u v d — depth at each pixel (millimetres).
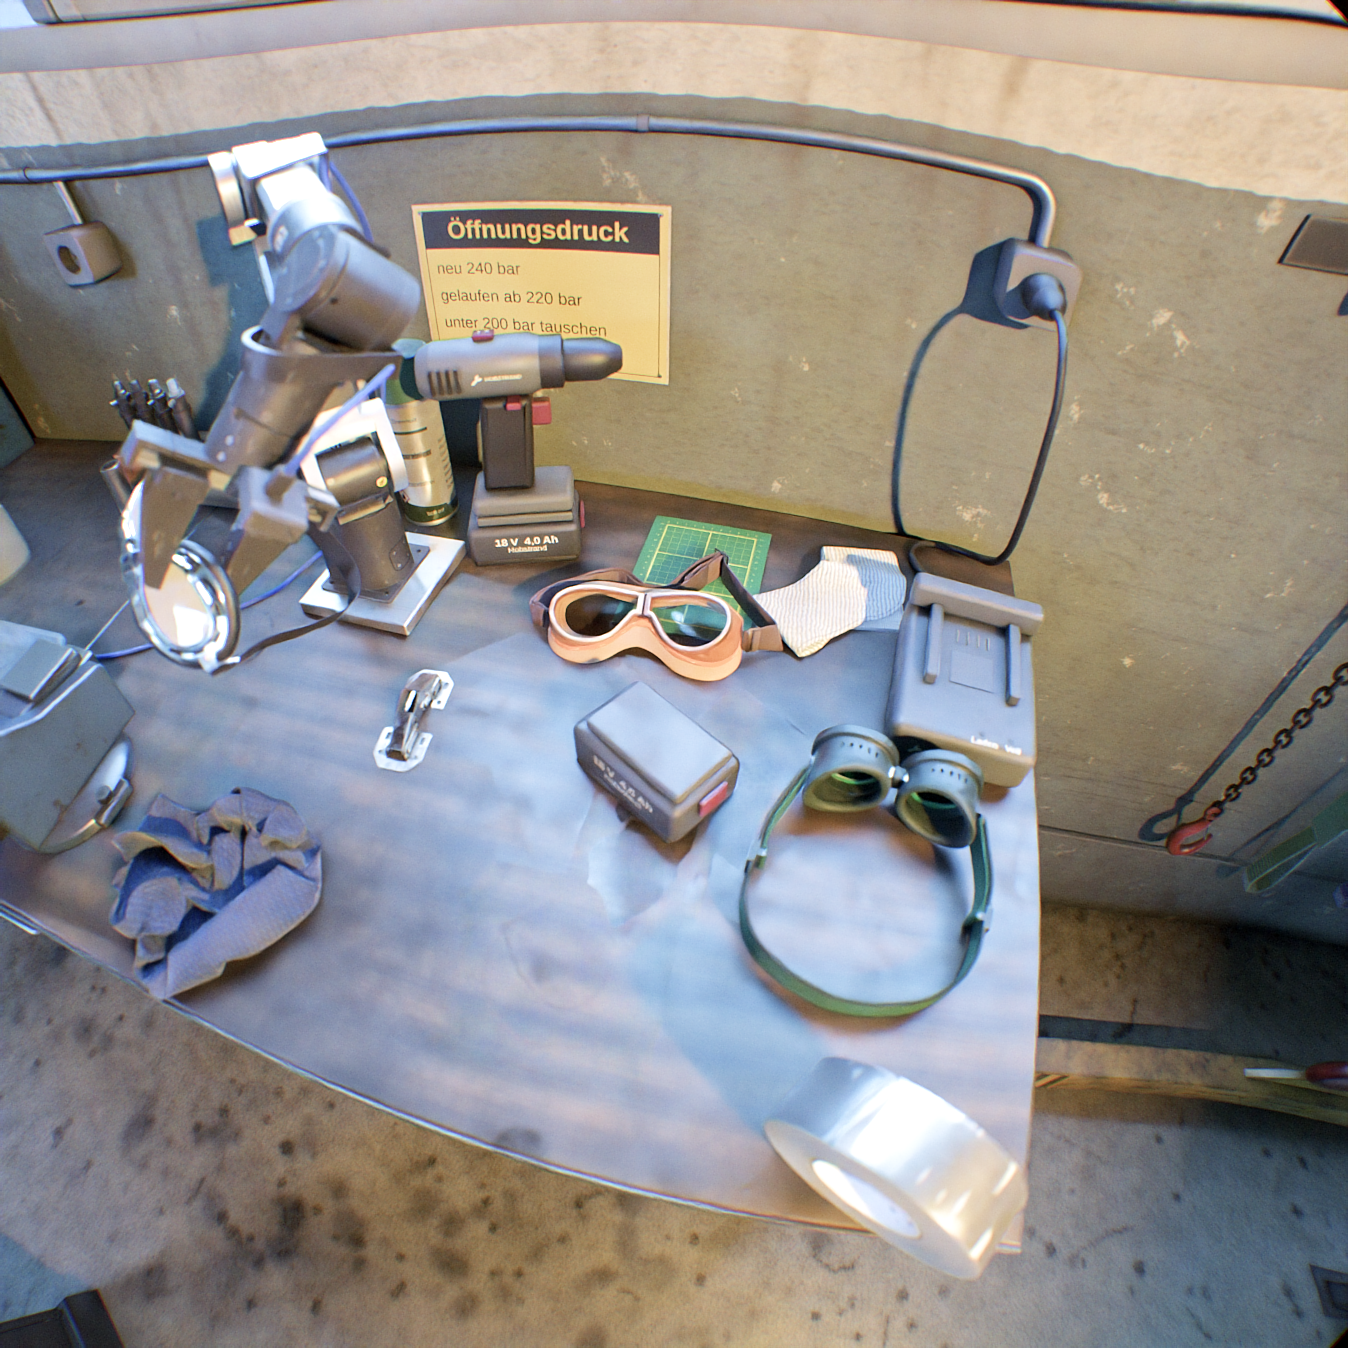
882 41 470
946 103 493
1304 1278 888
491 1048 445
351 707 637
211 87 608
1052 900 1399
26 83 643
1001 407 705
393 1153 1083
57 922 475
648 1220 1025
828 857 544
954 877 529
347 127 626
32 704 491
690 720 558
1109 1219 961
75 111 654
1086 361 631
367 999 463
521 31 527
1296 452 602
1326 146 428
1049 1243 947
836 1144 292
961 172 536
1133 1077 991
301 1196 1010
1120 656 895
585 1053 445
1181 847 1047
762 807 574
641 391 816
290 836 512
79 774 534
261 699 642
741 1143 404
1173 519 722
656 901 520
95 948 465
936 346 679
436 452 754
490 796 578
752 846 510
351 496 632
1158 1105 1085
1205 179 466
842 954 491
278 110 618
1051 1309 881
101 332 906
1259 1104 984
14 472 975
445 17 582
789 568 767
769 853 547
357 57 566
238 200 446
